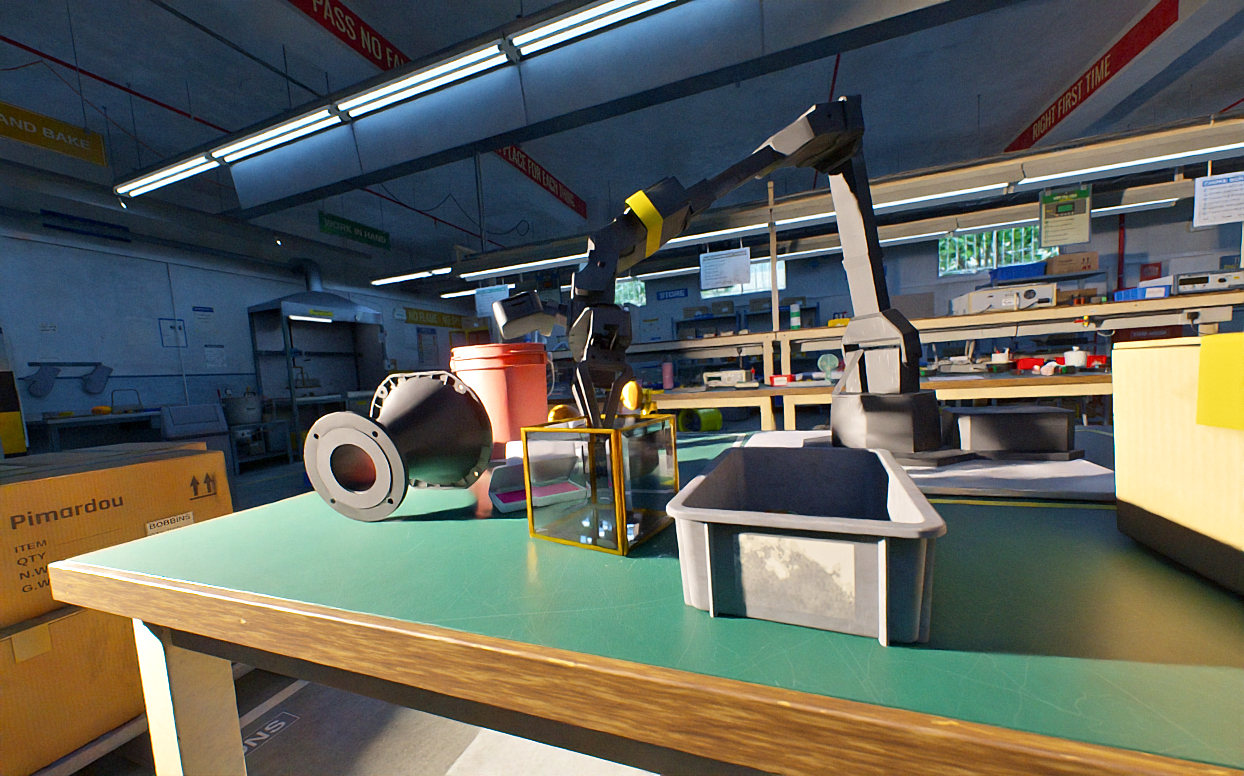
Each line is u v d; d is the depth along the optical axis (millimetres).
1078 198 2557
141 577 361
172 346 5111
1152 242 6213
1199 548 256
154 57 3255
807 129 504
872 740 174
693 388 2674
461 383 550
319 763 1074
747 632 234
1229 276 2233
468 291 8628
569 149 4960
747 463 420
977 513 384
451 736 1130
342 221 4310
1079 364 2218
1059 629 220
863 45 2916
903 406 554
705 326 8453
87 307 4496
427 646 251
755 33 2034
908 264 7232
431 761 1059
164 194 5090
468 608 278
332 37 2754
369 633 266
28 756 920
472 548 378
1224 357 233
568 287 4326
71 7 2805
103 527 1076
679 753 247
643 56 2208
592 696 216
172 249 5142
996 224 3101
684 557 264
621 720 212
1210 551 249
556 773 793
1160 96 4653
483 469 573
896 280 7311
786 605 237
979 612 239
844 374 622
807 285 7776
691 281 8461
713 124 4638
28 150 4172
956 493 433
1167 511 276
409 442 493
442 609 279
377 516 466
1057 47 3782
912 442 553
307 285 6305
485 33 2356
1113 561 285
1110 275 4368
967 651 209
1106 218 6354
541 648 232
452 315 9502
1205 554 252
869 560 216
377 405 585
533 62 2389
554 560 342
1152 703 172
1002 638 216
